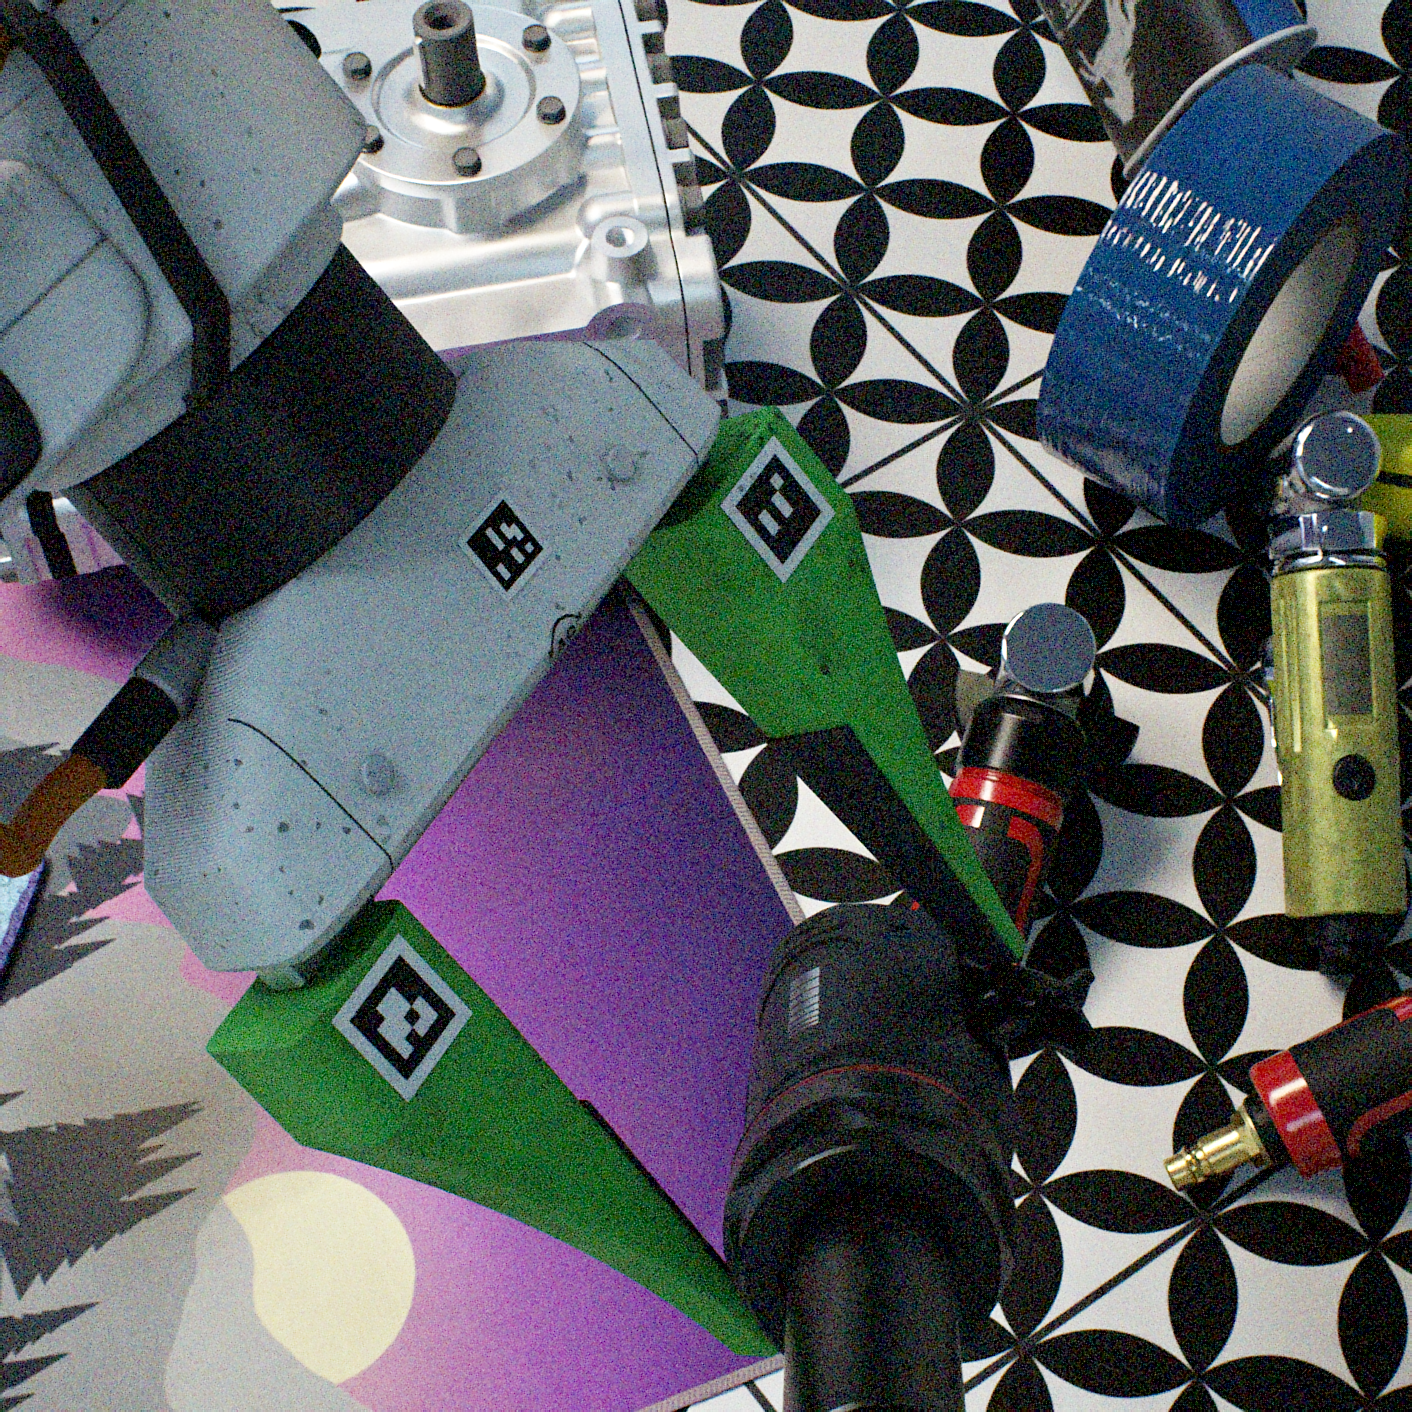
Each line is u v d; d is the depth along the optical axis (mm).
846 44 1138
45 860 927
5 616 978
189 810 467
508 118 892
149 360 433
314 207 443
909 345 1054
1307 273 997
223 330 435
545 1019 899
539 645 488
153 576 474
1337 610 901
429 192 879
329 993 466
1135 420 931
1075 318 928
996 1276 487
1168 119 1037
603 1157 495
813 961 578
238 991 902
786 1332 459
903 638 983
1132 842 940
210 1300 847
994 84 1128
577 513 496
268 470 457
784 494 529
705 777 949
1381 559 910
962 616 988
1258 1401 838
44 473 425
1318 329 1000
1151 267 913
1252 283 902
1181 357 913
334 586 466
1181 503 966
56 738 952
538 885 925
